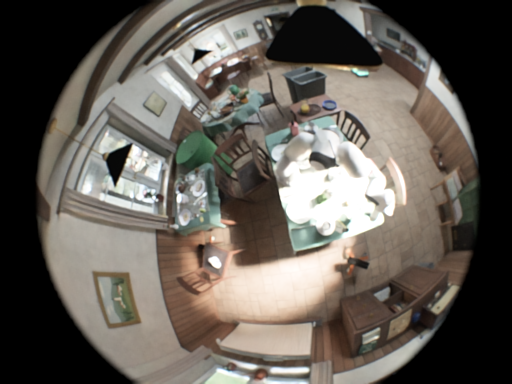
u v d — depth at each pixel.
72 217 0.318
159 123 1.691
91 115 0.446
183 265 1.554
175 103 2.134
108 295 0.421
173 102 2.070
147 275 0.992
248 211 2.011
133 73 0.903
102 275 0.469
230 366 0.554
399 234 1.060
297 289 1.432
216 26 1.732
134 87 1.038
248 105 1.666
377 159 1.432
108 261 0.611
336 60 0.145
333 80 2.114
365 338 0.383
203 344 0.916
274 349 0.756
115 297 0.485
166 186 1.669
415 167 1.081
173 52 1.889
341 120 1.811
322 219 0.913
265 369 0.517
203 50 0.947
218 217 1.457
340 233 0.845
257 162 1.131
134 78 0.970
